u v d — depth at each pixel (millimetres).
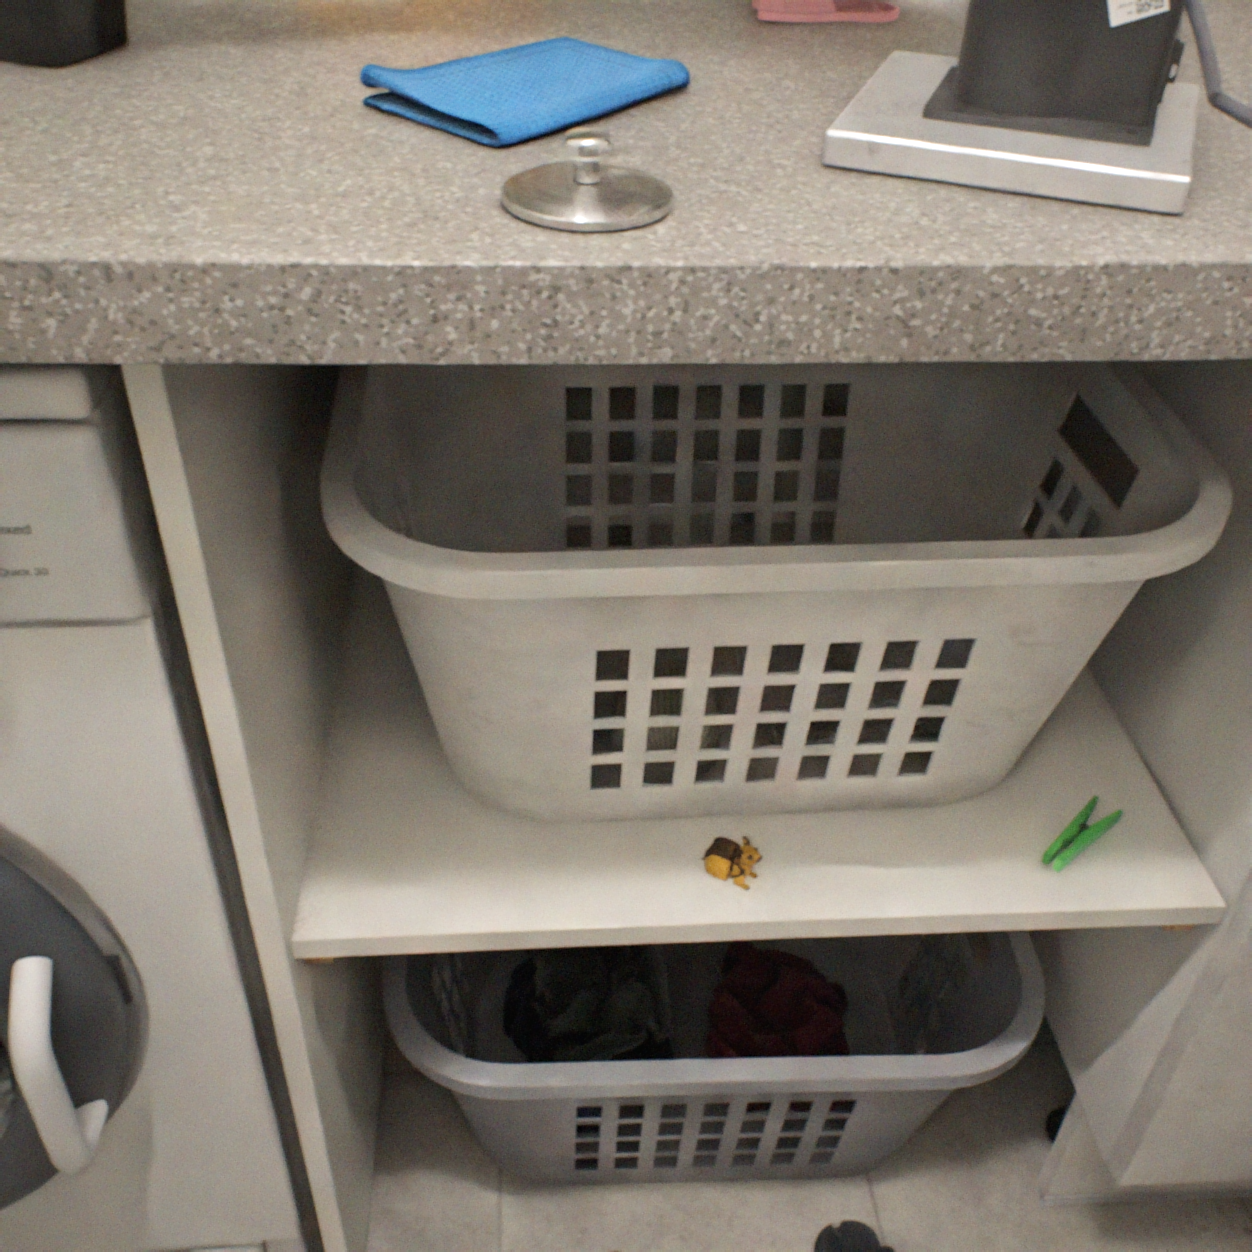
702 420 989
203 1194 903
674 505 1022
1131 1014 945
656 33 715
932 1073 940
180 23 692
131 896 706
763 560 657
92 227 459
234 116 568
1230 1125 935
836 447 1229
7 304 444
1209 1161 966
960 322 475
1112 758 911
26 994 659
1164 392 877
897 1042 1237
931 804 860
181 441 538
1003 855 833
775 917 786
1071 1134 1056
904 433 1009
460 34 698
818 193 515
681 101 612
